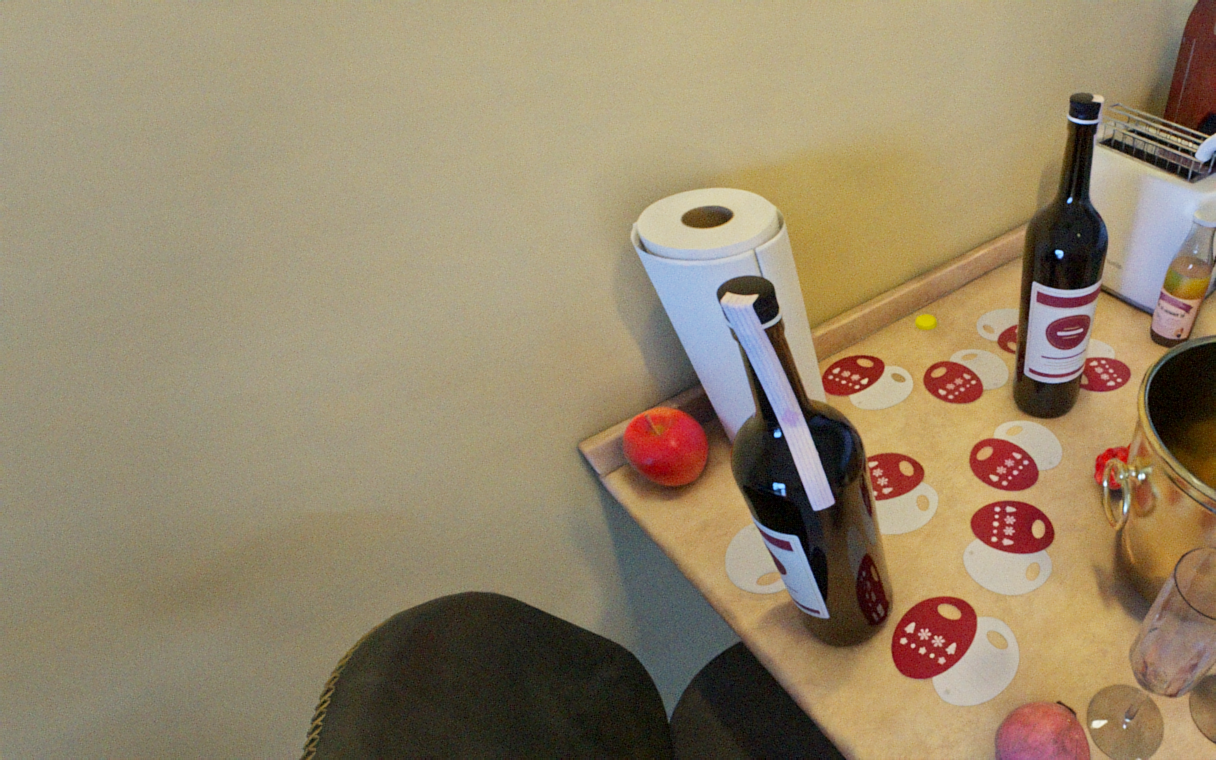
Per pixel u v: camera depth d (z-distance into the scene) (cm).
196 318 36.9
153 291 35.1
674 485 59.5
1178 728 48.9
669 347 61.1
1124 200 78.3
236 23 32.3
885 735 47.1
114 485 38.2
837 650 51.3
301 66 34.6
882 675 50.2
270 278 38.3
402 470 49.6
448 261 44.3
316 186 37.6
